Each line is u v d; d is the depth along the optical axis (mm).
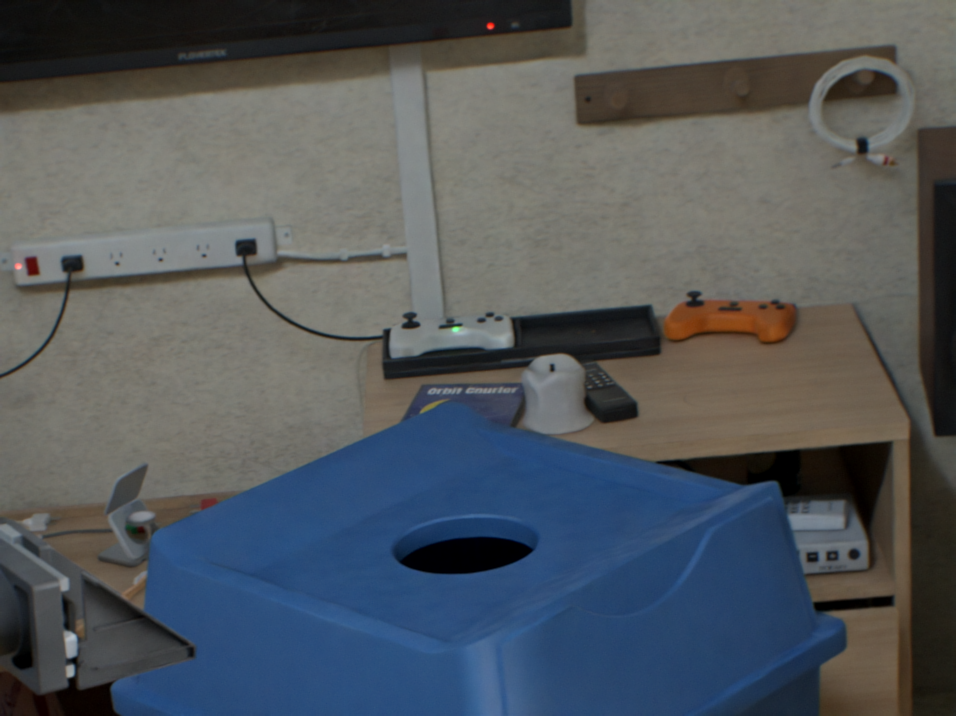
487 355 3100
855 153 3187
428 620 2233
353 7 3028
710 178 3203
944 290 2901
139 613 1532
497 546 2715
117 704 2442
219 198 3222
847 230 3230
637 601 2228
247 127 3182
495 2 3023
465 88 3157
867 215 3222
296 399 3339
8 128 3186
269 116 3175
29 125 3184
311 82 3156
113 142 3192
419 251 3229
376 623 2193
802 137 3179
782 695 2394
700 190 3210
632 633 2217
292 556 2393
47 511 3345
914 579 3441
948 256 2883
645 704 2238
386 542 2402
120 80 3158
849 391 2924
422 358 3103
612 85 3134
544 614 2149
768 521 2329
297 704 2270
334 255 3237
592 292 3270
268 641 2280
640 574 2227
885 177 3200
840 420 2844
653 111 3153
